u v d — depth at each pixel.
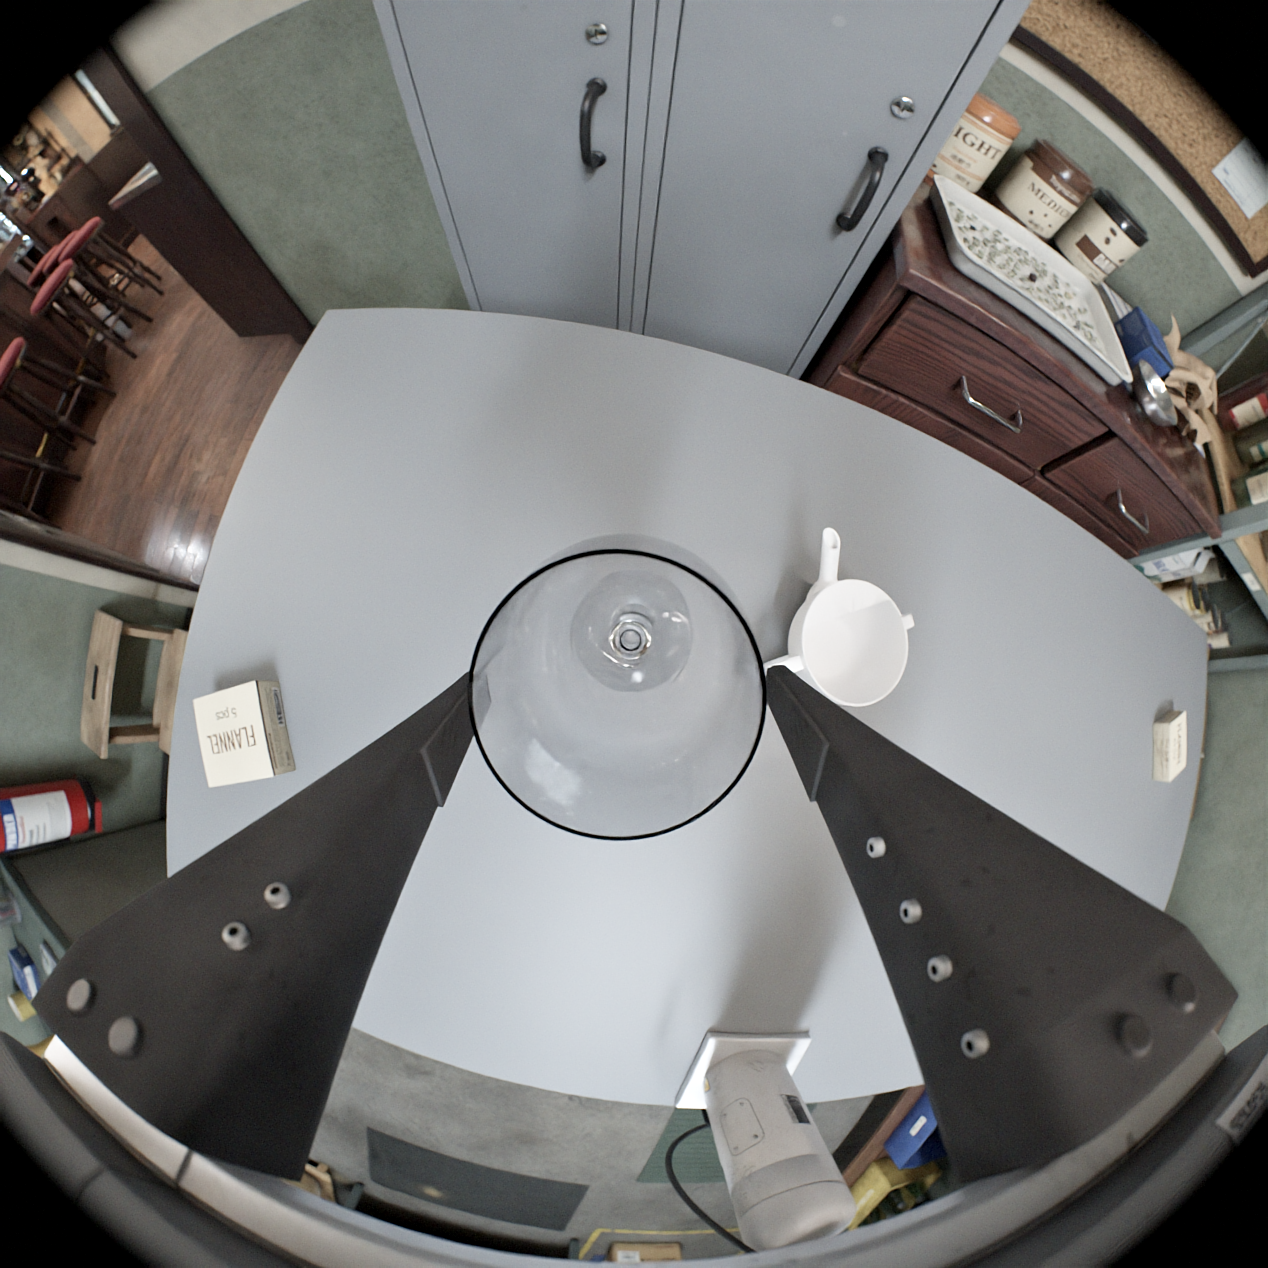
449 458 0.379
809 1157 0.176
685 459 0.389
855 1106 0.971
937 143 0.181
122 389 1.130
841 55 0.135
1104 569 0.412
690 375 0.399
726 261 0.421
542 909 0.341
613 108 0.241
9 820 0.292
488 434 0.383
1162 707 0.399
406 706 0.354
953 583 0.391
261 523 0.364
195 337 1.171
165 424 1.121
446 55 0.170
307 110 0.335
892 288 0.331
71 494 1.062
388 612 0.362
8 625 0.365
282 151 0.417
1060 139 0.181
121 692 0.745
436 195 0.361
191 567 1.073
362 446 0.377
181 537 1.081
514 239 0.438
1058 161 0.182
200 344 1.167
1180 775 0.390
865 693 0.336
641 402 0.393
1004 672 0.384
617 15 0.137
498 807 0.349
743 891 0.350
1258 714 0.457
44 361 0.632
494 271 0.501
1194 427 0.272
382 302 0.990
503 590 0.368
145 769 0.841
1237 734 0.527
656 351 0.401
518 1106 0.938
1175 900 0.573
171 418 1.125
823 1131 0.952
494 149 0.297
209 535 1.088
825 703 0.083
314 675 0.352
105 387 1.041
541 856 0.346
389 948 0.327
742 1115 0.239
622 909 0.344
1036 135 0.201
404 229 0.716
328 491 0.370
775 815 0.359
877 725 0.371
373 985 0.320
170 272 1.222
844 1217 0.118
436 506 0.373
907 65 0.120
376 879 0.051
